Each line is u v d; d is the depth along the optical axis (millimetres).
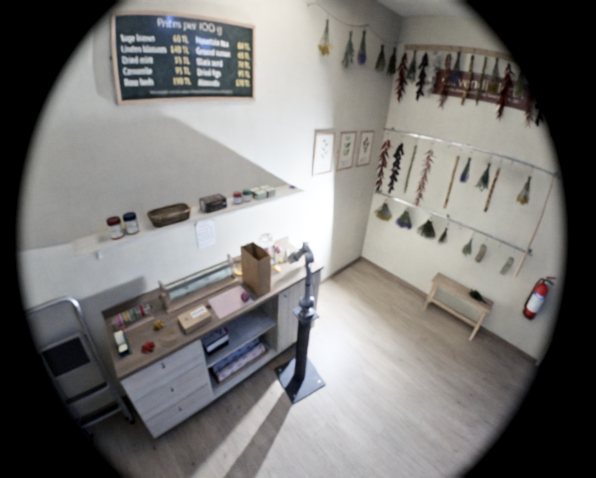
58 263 1320
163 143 1522
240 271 2200
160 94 1394
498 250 2530
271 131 2045
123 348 1404
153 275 1797
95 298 1550
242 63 1656
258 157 2054
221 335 1965
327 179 2775
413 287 3496
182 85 1458
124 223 1404
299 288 2247
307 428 1947
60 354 1393
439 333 2847
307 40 1935
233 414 2008
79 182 1271
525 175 2148
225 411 2023
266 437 1871
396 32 2652
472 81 2285
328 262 3464
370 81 2660
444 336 2807
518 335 2510
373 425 1973
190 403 1813
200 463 1662
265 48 1730
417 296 3410
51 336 1394
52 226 1237
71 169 1219
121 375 1299
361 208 3538
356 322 2969
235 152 1895
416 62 2666
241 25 1534
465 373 2377
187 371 1674
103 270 1532
